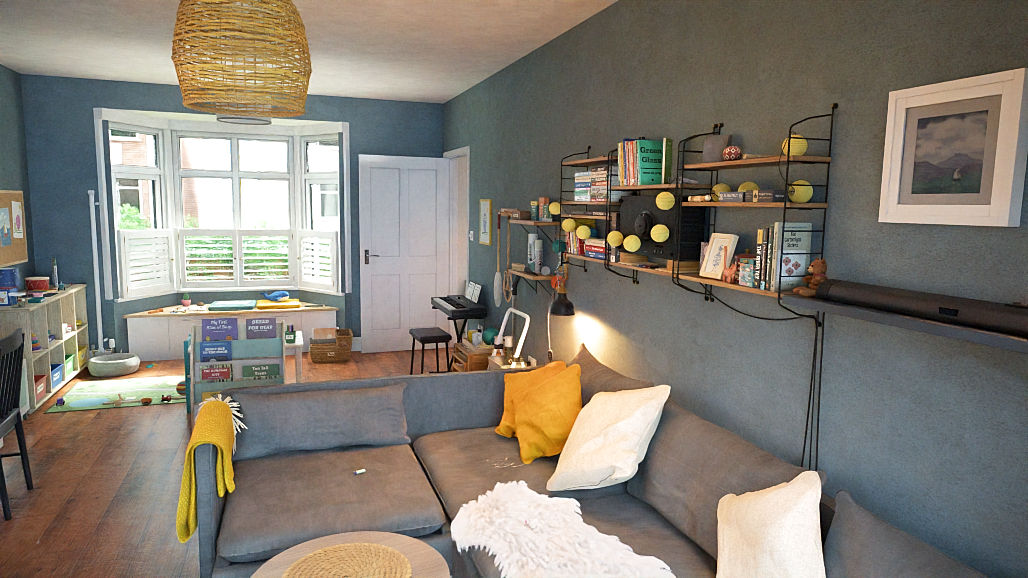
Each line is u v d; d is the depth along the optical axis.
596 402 2.780
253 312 6.683
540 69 4.428
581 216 3.493
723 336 2.658
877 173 1.957
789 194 2.181
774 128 2.356
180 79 2.237
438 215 7.019
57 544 3.047
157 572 2.829
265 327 4.821
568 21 3.806
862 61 1.998
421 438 3.331
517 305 4.986
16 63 5.355
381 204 6.802
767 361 2.420
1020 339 1.419
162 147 6.762
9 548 3.009
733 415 2.612
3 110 5.420
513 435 3.282
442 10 3.632
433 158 6.927
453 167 7.059
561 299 3.714
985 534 1.686
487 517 2.420
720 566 1.926
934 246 1.793
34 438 4.365
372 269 6.835
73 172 6.015
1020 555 1.608
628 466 2.416
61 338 5.462
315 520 2.445
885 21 1.920
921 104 1.781
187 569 2.854
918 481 1.858
